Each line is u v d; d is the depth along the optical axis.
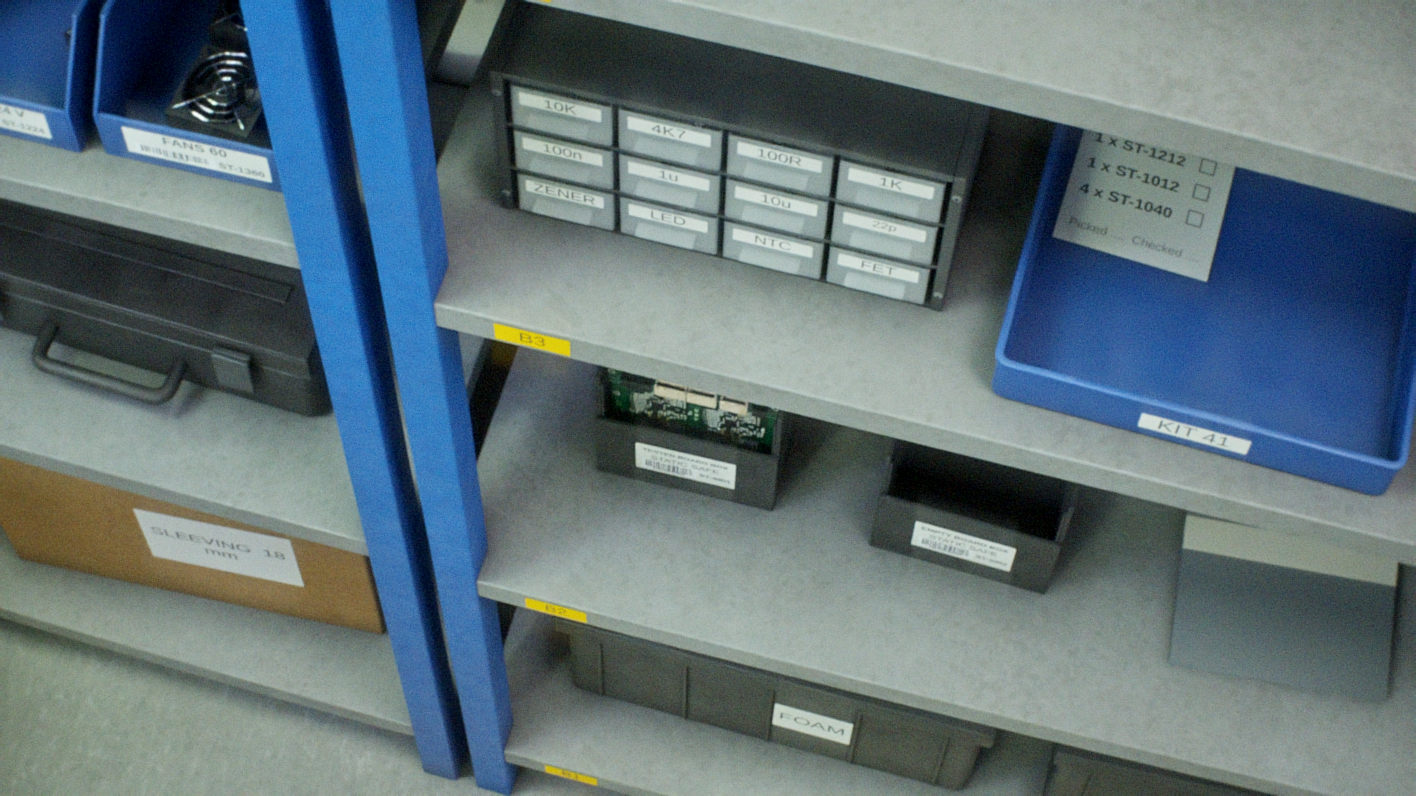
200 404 1.933
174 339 1.877
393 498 1.783
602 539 1.901
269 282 1.870
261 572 2.196
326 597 2.216
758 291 1.521
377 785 2.323
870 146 1.395
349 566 2.141
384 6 1.245
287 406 1.918
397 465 1.763
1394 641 1.864
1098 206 1.551
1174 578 1.890
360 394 1.648
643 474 1.915
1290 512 1.449
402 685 2.130
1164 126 1.157
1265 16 1.182
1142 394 1.484
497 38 1.616
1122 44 1.170
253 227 1.505
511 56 1.424
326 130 1.379
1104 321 1.510
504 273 1.525
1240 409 1.480
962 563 1.878
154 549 2.203
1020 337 1.503
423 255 1.460
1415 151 1.143
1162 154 1.572
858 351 1.500
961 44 1.168
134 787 2.316
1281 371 1.494
